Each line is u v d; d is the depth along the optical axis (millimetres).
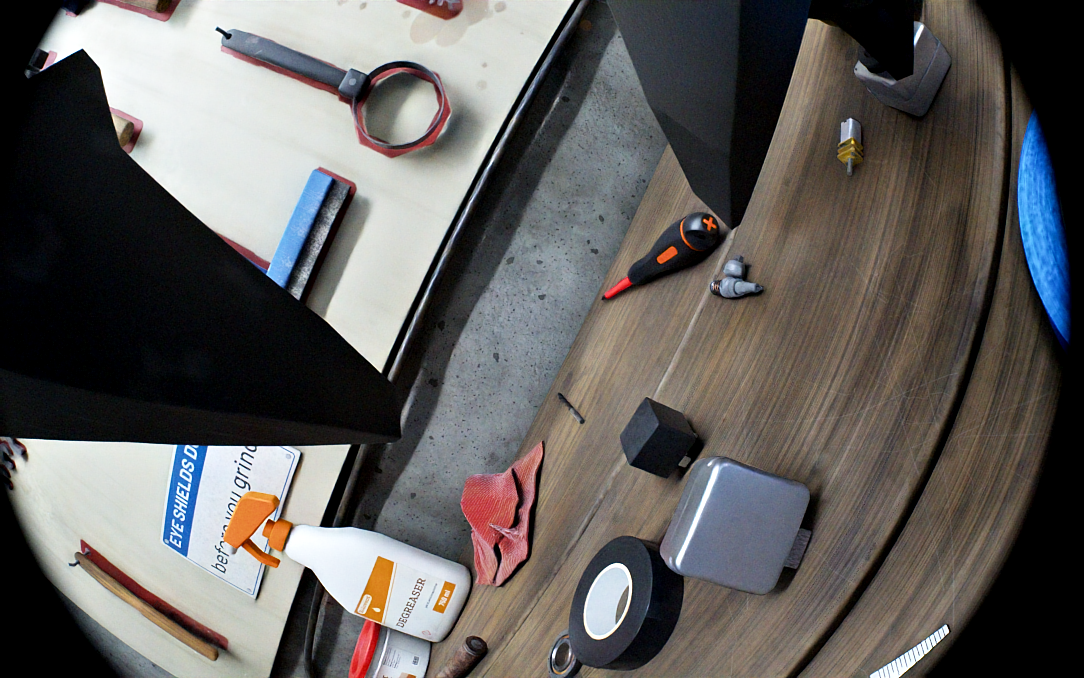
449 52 478
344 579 420
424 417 536
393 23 466
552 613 288
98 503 465
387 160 483
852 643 98
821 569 130
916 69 145
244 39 424
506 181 521
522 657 287
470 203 493
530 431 536
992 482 80
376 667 419
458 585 447
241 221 467
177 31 424
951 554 83
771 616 138
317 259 483
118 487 470
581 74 518
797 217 242
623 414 347
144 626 490
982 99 118
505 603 364
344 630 552
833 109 236
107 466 465
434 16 471
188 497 483
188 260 50
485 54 483
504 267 530
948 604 74
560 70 515
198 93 441
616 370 396
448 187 494
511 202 524
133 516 476
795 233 239
